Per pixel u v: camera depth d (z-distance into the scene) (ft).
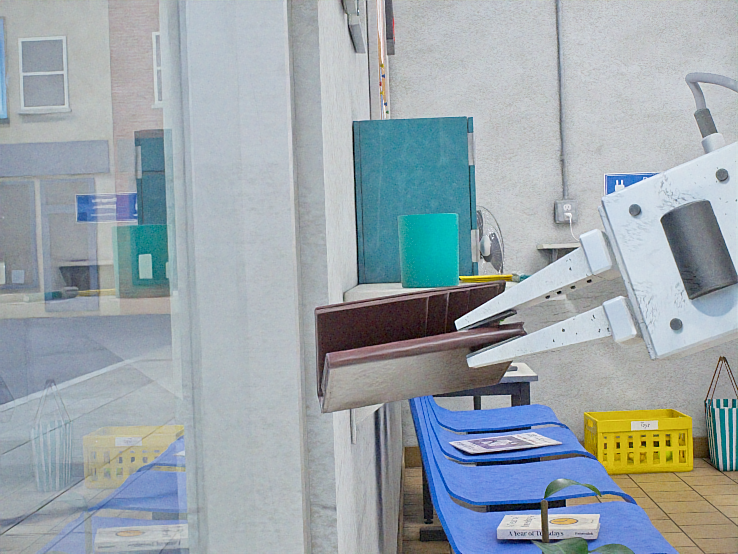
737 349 18.294
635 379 18.361
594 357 18.377
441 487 8.300
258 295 3.570
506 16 18.319
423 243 4.566
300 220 3.708
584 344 2.064
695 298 1.921
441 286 4.578
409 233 4.590
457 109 18.376
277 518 3.582
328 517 3.724
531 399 18.427
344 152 4.925
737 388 17.346
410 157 5.655
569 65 18.299
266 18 3.552
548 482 9.483
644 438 18.200
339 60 4.796
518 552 7.372
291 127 3.569
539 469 10.043
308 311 3.713
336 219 4.240
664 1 18.225
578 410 18.403
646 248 1.963
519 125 18.346
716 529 13.682
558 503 9.260
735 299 1.892
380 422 8.332
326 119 3.904
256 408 3.577
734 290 1.894
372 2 8.424
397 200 5.662
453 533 7.499
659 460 18.054
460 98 18.371
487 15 18.329
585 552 5.183
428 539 13.641
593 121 18.303
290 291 3.566
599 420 18.181
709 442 17.851
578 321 2.020
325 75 3.932
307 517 3.631
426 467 6.990
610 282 18.345
